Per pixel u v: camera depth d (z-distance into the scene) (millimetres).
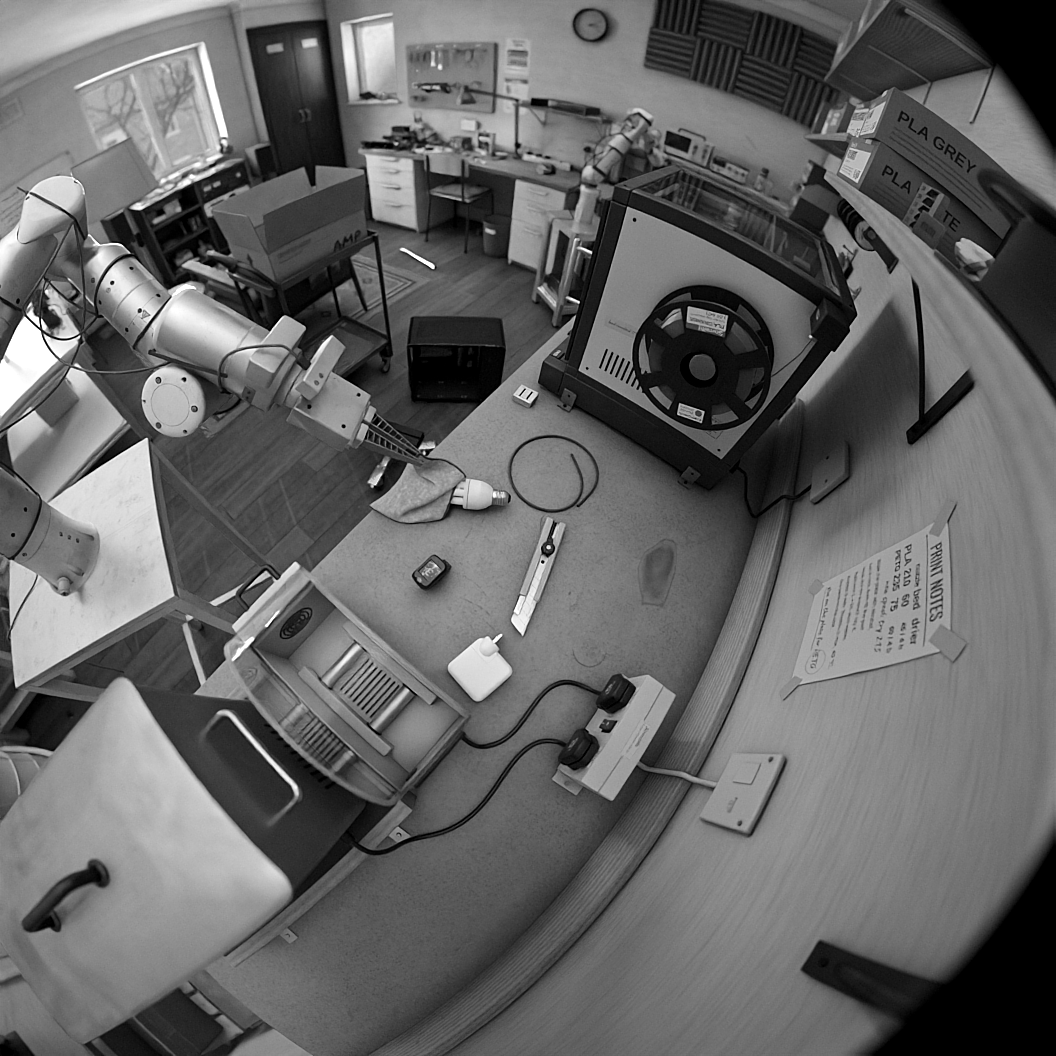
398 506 624
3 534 383
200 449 1876
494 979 260
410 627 557
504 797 432
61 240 344
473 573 597
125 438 1952
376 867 382
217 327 415
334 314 2403
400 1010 252
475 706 498
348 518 1657
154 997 80
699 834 270
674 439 631
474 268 2680
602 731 406
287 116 2604
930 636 149
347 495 1714
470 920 338
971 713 78
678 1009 99
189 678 1304
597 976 189
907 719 134
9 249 270
